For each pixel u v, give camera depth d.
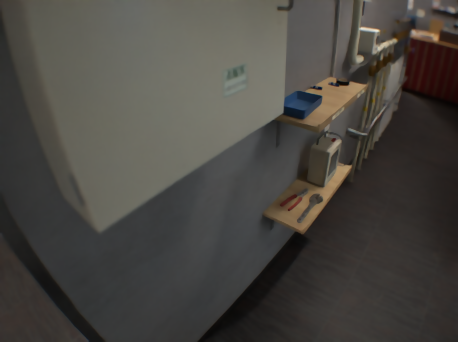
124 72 0.352
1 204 0.382
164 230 0.745
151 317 0.826
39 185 0.433
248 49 0.540
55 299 0.519
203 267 0.976
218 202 0.910
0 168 0.367
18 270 1.496
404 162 2.402
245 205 1.064
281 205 1.232
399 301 1.318
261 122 0.675
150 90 0.397
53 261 0.496
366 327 1.224
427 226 1.744
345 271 1.512
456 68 3.363
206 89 0.489
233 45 0.502
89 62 0.307
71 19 0.268
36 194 0.432
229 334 1.244
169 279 0.837
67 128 0.315
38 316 1.258
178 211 0.766
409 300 1.314
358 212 1.901
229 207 0.976
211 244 0.965
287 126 1.121
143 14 0.339
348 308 1.321
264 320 1.300
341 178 1.375
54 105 0.292
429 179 2.180
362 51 1.370
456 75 3.401
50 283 0.500
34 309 1.289
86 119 0.332
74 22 0.273
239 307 1.365
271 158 1.103
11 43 0.306
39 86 0.287
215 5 0.430
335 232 1.762
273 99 0.683
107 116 0.356
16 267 1.514
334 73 1.318
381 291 1.382
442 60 3.440
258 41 0.556
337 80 1.208
